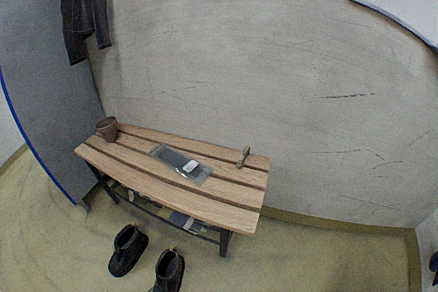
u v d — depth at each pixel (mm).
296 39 329
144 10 398
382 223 542
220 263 643
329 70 339
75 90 596
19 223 520
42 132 463
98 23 347
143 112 707
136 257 608
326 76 353
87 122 724
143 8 394
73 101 604
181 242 727
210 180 503
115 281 502
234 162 575
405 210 423
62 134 581
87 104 695
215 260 655
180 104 602
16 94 284
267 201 763
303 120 459
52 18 300
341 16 234
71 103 595
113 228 743
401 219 461
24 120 355
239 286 546
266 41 364
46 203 761
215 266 630
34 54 305
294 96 428
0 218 425
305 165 553
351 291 392
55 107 509
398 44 181
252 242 727
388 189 432
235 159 579
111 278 509
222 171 534
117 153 601
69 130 619
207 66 472
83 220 741
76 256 543
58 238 587
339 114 395
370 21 197
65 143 607
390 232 546
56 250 519
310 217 721
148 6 386
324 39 296
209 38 412
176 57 485
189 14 378
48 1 223
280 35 339
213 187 482
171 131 712
